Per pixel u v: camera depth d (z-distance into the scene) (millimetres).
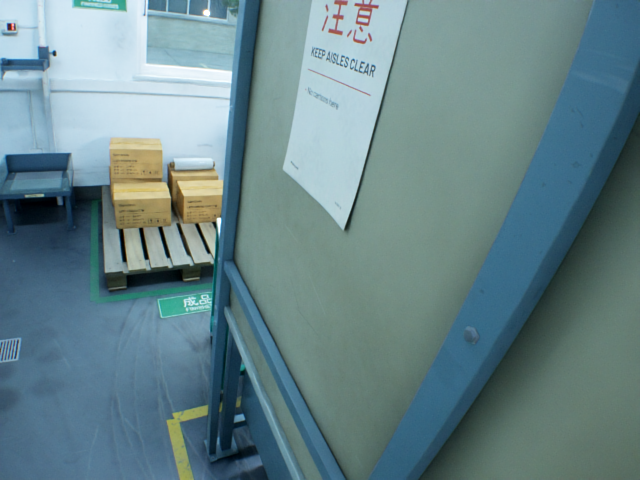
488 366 294
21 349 1692
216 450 1479
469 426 336
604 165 208
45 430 1395
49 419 1439
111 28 2462
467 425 338
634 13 168
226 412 1344
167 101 2892
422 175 367
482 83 297
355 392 509
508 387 297
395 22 377
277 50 639
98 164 2914
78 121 2686
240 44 719
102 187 2937
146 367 1765
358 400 504
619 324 219
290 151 620
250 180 816
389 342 435
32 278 2118
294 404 646
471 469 335
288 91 614
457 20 310
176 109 2954
